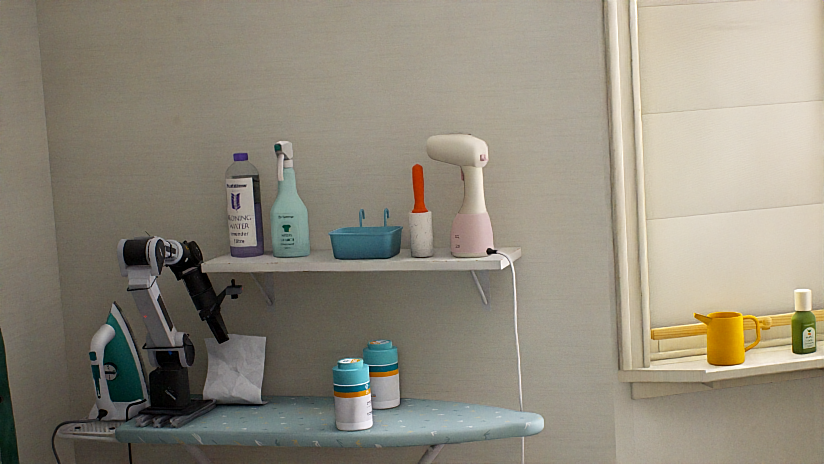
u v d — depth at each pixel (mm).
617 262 3856
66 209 4266
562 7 3816
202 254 4171
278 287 4123
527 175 3896
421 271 4007
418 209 3840
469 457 4038
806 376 4017
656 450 3955
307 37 4008
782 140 3977
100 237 4249
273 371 4159
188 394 3951
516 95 3877
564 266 3901
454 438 3700
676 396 3952
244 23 4050
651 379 3884
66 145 4240
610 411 3918
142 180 4191
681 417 3962
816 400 4050
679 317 3957
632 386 3904
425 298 4014
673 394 3933
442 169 3955
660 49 3872
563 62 3833
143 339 4254
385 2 3938
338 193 4041
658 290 3936
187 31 4097
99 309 4279
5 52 4071
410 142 3969
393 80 3959
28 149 4165
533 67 3855
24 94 4151
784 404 4029
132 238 4222
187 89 4119
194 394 4194
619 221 3842
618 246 3848
